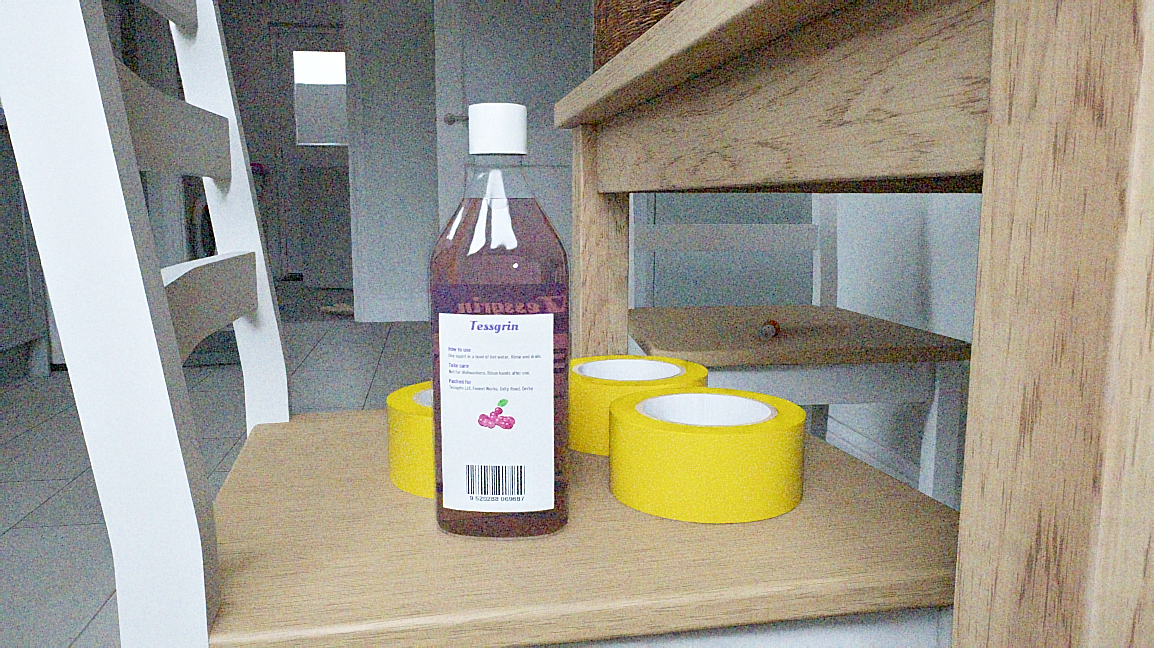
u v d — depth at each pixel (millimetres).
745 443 454
